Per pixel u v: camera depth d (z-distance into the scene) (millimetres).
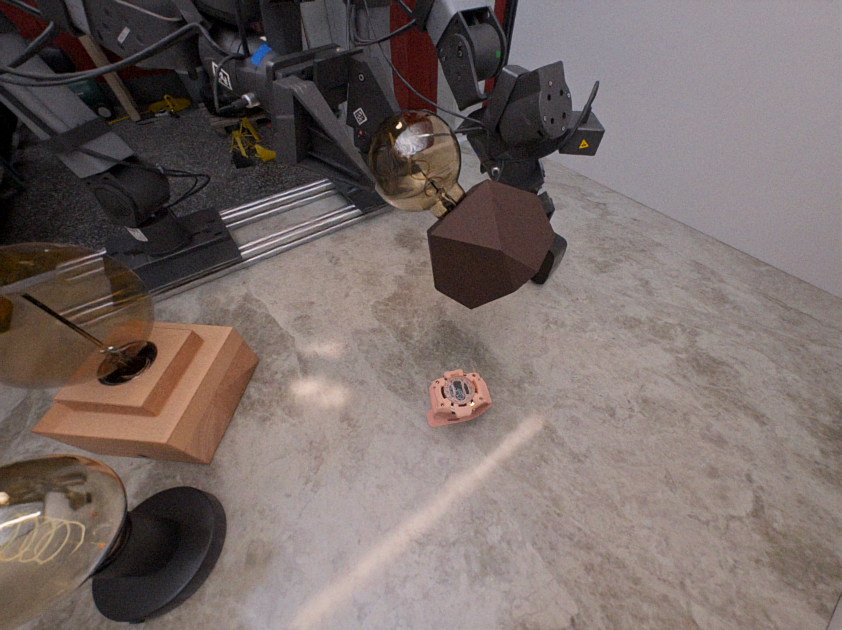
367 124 359
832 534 329
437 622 288
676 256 600
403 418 406
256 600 298
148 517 281
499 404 417
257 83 297
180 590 283
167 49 294
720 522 336
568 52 694
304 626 287
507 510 342
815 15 433
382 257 602
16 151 2552
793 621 289
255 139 2696
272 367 453
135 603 277
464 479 361
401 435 392
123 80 3081
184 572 290
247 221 663
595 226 660
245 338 485
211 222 596
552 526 333
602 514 340
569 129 392
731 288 547
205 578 305
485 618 290
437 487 356
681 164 621
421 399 422
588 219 676
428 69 1231
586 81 691
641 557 317
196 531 309
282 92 251
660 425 399
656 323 500
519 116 360
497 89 361
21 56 290
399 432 395
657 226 659
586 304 526
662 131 622
